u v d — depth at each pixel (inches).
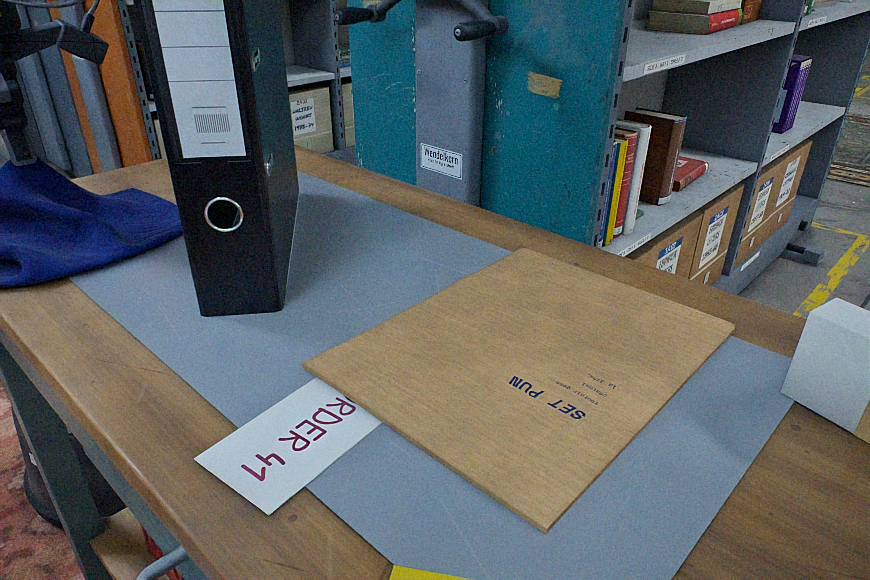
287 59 117.56
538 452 15.17
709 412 16.72
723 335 19.66
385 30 49.58
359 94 54.46
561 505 13.76
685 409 16.82
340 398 17.08
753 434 15.99
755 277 85.13
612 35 36.99
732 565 12.70
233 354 18.97
